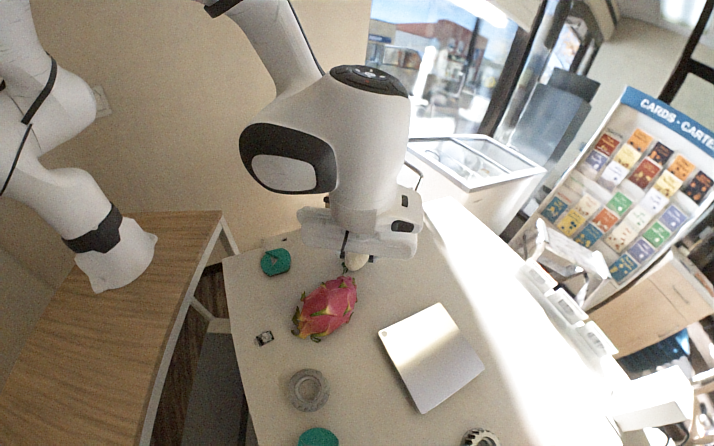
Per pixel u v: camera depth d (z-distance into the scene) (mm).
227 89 718
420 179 574
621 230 851
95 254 277
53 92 138
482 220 1198
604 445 181
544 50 1311
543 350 315
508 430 228
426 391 262
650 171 677
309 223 320
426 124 2259
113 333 272
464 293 401
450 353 301
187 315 1166
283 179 199
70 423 159
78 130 208
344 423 241
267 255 414
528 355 310
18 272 564
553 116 1250
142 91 561
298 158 172
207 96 699
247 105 801
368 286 398
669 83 456
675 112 477
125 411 200
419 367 286
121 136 617
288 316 343
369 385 279
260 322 330
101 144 587
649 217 707
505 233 1922
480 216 1131
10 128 106
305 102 158
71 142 509
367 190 212
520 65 1244
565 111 1154
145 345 273
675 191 571
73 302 288
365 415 250
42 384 175
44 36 248
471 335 339
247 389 258
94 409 186
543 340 330
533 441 212
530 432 222
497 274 441
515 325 353
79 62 373
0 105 88
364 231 265
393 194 238
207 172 921
